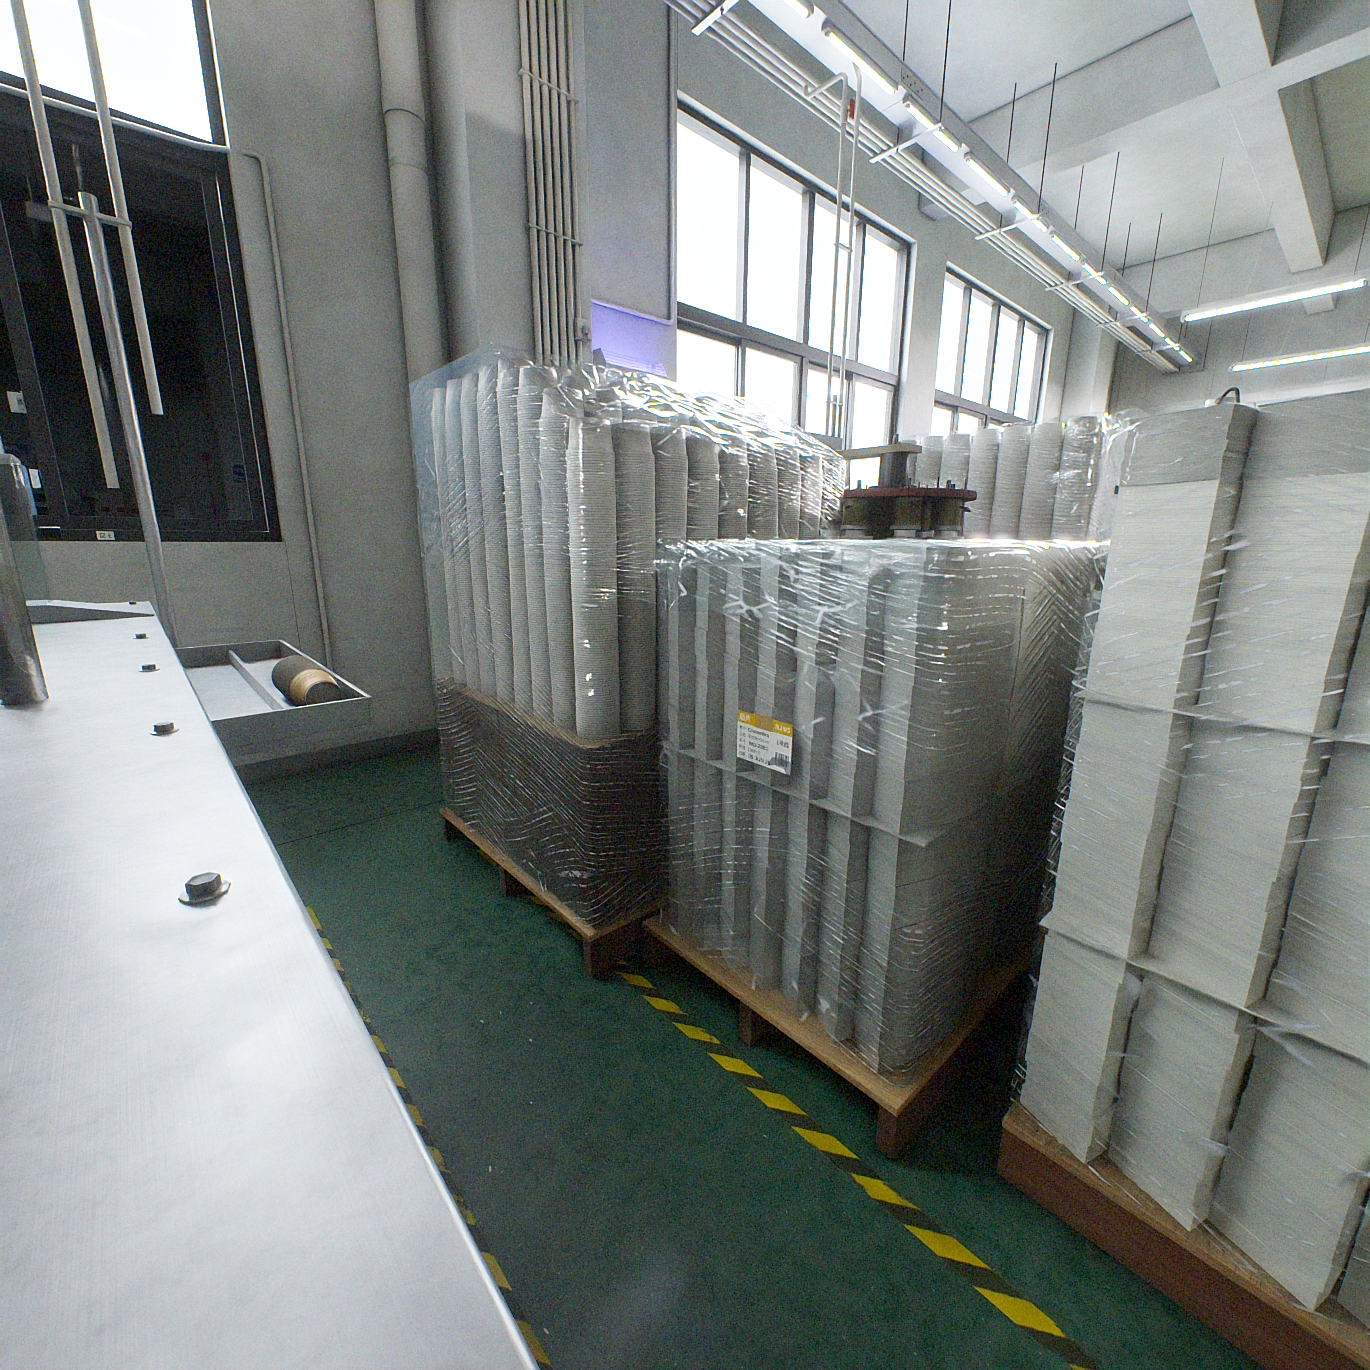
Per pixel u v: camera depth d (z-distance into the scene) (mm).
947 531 2469
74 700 569
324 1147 155
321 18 2575
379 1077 175
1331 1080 797
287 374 2709
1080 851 995
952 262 6040
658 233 3814
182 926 242
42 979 213
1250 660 802
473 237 2780
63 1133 158
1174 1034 925
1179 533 822
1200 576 805
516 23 2742
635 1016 1505
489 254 2837
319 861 2209
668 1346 890
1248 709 810
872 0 3977
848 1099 1286
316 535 2888
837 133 4688
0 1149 154
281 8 2488
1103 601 926
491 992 1580
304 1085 173
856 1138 1202
